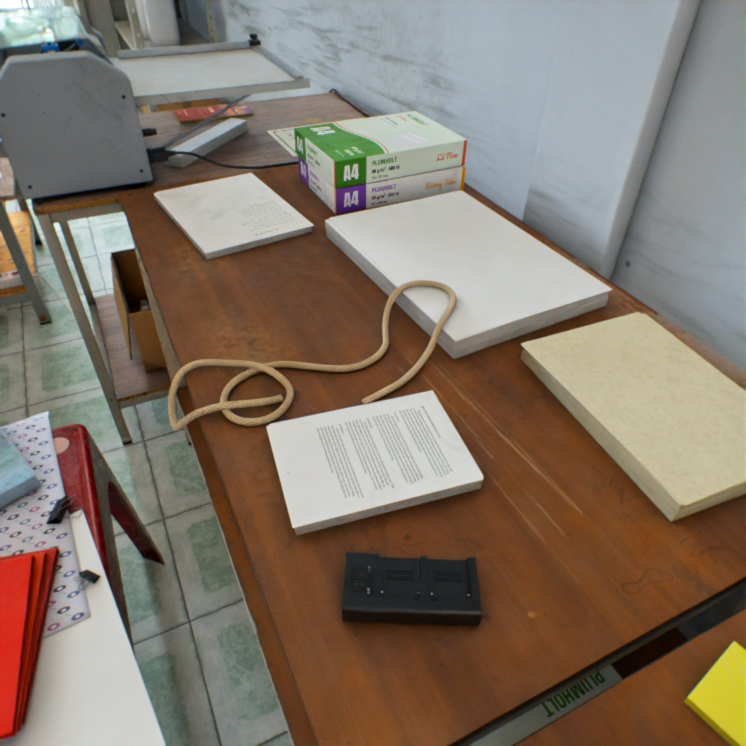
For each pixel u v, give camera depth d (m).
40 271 2.402
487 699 0.483
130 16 2.776
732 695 0.479
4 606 0.744
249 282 0.969
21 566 0.788
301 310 0.910
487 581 0.564
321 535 0.600
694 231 0.906
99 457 1.071
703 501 0.618
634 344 0.811
